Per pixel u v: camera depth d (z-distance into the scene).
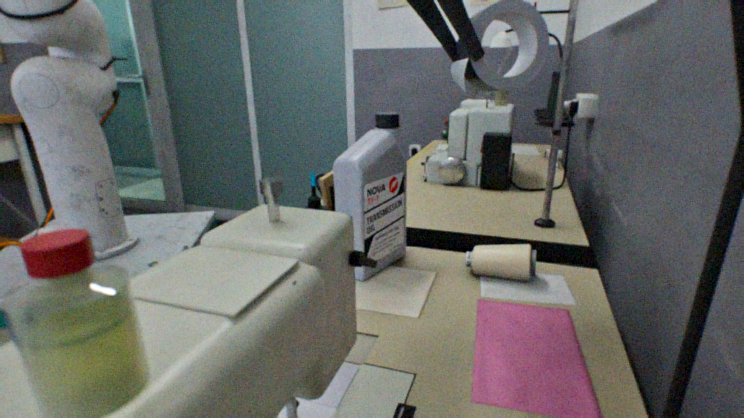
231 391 0.196
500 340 0.553
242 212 3.172
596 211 1.073
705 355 0.435
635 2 0.895
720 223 0.283
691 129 0.530
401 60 2.461
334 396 0.461
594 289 0.679
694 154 0.513
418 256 0.801
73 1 0.632
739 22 0.244
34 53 1.816
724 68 0.459
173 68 2.977
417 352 0.531
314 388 0.324
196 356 0.193
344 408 0.445
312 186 0.682
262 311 0.232
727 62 0.454
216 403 0.187
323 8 2.525
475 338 0.558
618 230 0.835
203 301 0.229
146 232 0.821
